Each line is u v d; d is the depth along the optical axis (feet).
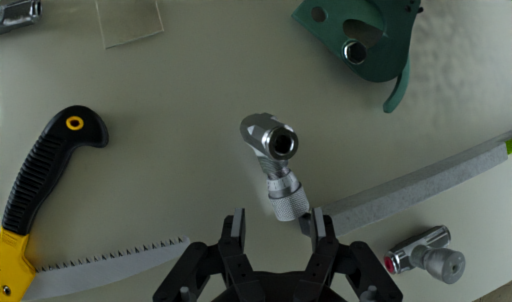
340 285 1.385
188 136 1.269
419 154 1.450
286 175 1.215
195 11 1.269
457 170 1.304
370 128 1.403
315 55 1.357
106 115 1.212
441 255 1.164
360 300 0.690
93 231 1.205
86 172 1.200
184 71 1.264
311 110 1.354
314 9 1.356
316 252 0.787
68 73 1.182
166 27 1.249
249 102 1.309
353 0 1.314
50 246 1.171
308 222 1.238
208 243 1.284
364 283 0.732
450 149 1.486
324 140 1.365
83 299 1.194
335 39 1.307
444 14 1.487
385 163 1.417
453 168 1.300
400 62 1.338
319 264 0.731
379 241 1.416
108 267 1.172
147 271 1.242
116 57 1.216
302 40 1.347
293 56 1.340
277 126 1.048
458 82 1.497
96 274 1.163
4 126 1.132
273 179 1.222
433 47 1.469
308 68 1.352
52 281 1.129
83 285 1.153
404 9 1.335
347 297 1.392
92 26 1.195
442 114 1.476
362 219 1.220
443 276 1.128
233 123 1.299
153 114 1.245
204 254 0.799
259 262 1.320
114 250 1.219
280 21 1.330
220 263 0.821
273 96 1.326
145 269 1.197
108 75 1.212
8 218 1.067
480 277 1.544
